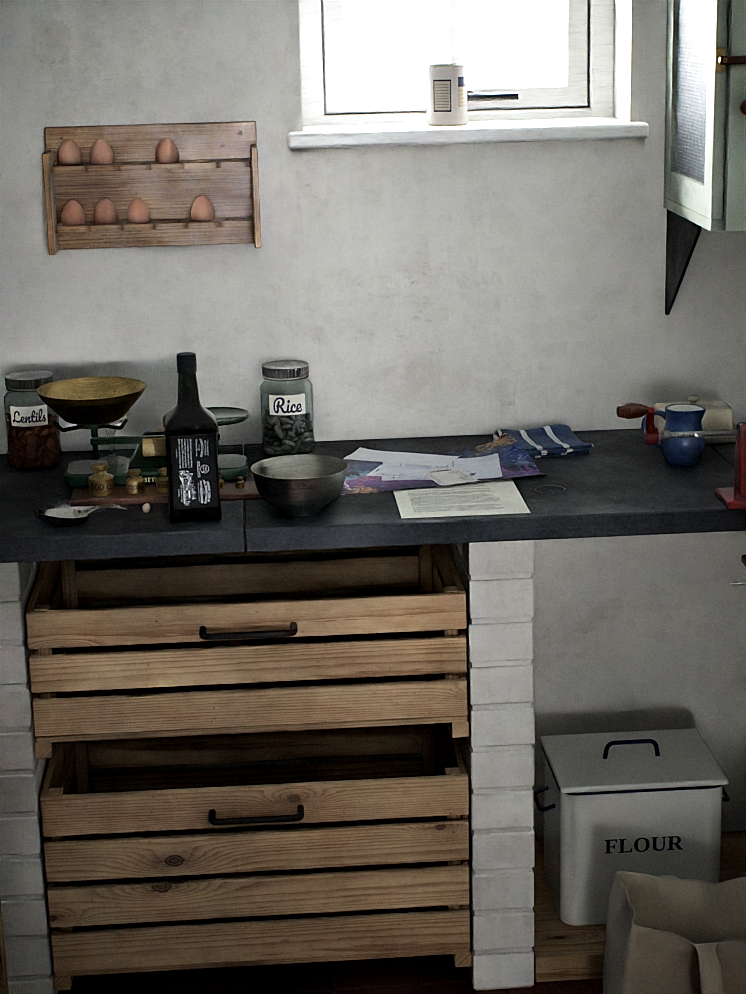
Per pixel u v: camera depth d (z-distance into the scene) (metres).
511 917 3.249
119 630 3.040
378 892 3.201
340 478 2.986
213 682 3.076
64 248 3.363
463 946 3.241
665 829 3.358
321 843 3.168
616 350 3.502
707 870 3.386
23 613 3.061
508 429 3.528
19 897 3.177
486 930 3.253
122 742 3.597
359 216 3.399
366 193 3.389
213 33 3.294
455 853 3.192
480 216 3.415
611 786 3.324
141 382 3.238
